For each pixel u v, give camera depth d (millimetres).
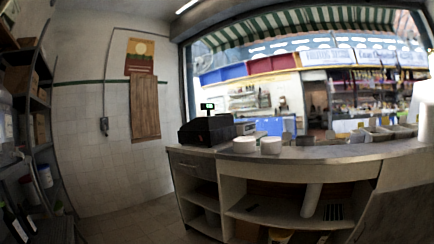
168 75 2065
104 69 1279
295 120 4258
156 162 1852
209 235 914
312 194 521
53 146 682
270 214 680
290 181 518
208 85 6490
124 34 1422
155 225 1127
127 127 1563
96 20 994
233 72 5852
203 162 836
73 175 876
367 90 2731
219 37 2416
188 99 2383
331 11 956
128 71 1554
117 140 1442
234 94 5657
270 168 581
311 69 3757
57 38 571
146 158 1740
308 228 433
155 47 1857
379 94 2346
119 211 1238
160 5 1466
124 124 1532
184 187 1130
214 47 2705
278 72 4537
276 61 4623
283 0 989
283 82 4583
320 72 3672
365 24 644
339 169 365
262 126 4811
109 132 1364
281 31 1815
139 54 1658
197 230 1074
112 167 1342
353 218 283
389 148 180
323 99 5878
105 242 604
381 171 191
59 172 693
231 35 2309
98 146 1229
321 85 5432
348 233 252
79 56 946
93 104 1196
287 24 1680
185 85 2321
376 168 218
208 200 1002
